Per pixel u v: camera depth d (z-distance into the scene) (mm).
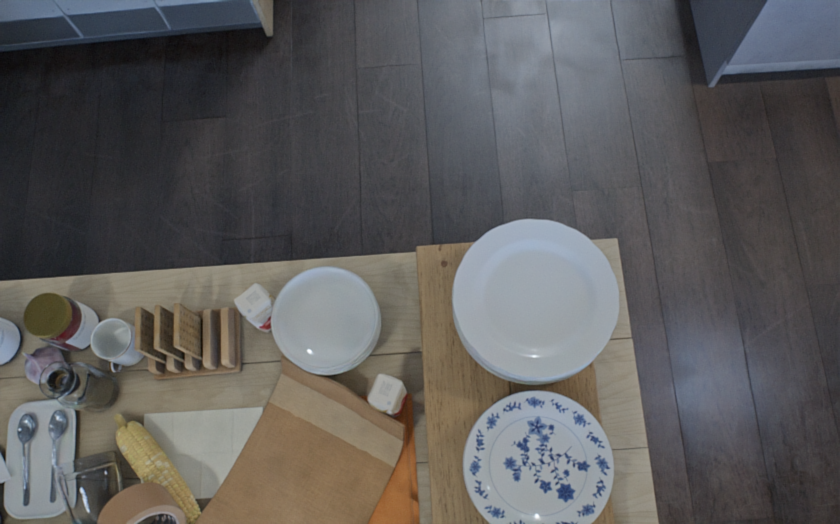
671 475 1759
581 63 2113
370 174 2035
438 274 1058
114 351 1101
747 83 2072
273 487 1033
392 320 1105
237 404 1077
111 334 1104
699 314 1876
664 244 1937
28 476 1052
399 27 2177
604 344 941
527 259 995
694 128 2036
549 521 904
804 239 1924
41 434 1070
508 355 946
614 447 1035
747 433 1781
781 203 1957
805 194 1962
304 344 1048
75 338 1060
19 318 1132
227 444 1059
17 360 1111
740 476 1751
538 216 1976
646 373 1836
